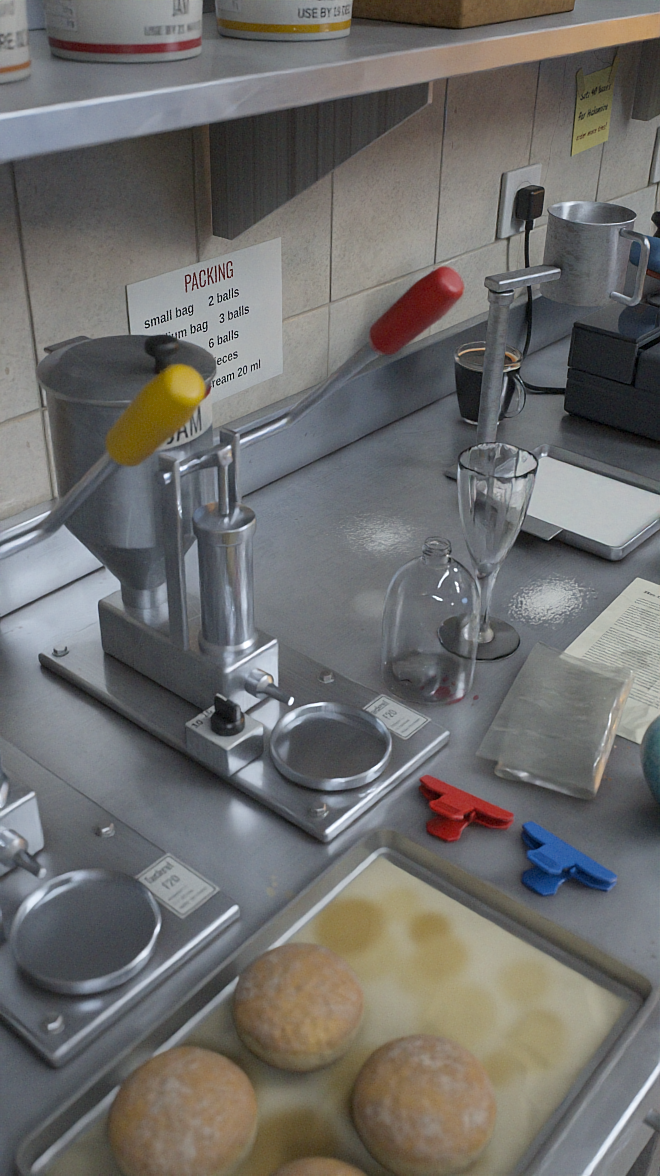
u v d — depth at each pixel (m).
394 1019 0.693
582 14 1.039
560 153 1.553
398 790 0.869
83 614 1.061
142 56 0.741
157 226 1.057
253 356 1.221
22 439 1.028
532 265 1.605
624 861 0.811
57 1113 0.620
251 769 0.868
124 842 0.801
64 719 0.932
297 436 1.295
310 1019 0.644
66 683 0.973
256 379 1.239
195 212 1.089
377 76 0.809
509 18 0.977
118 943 0.722
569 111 1.532
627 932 0.758
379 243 1.321
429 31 0.914
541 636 1.046
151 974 0.708
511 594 1.105
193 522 0.847
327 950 0.690
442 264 1.435
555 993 0.711
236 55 0.784
